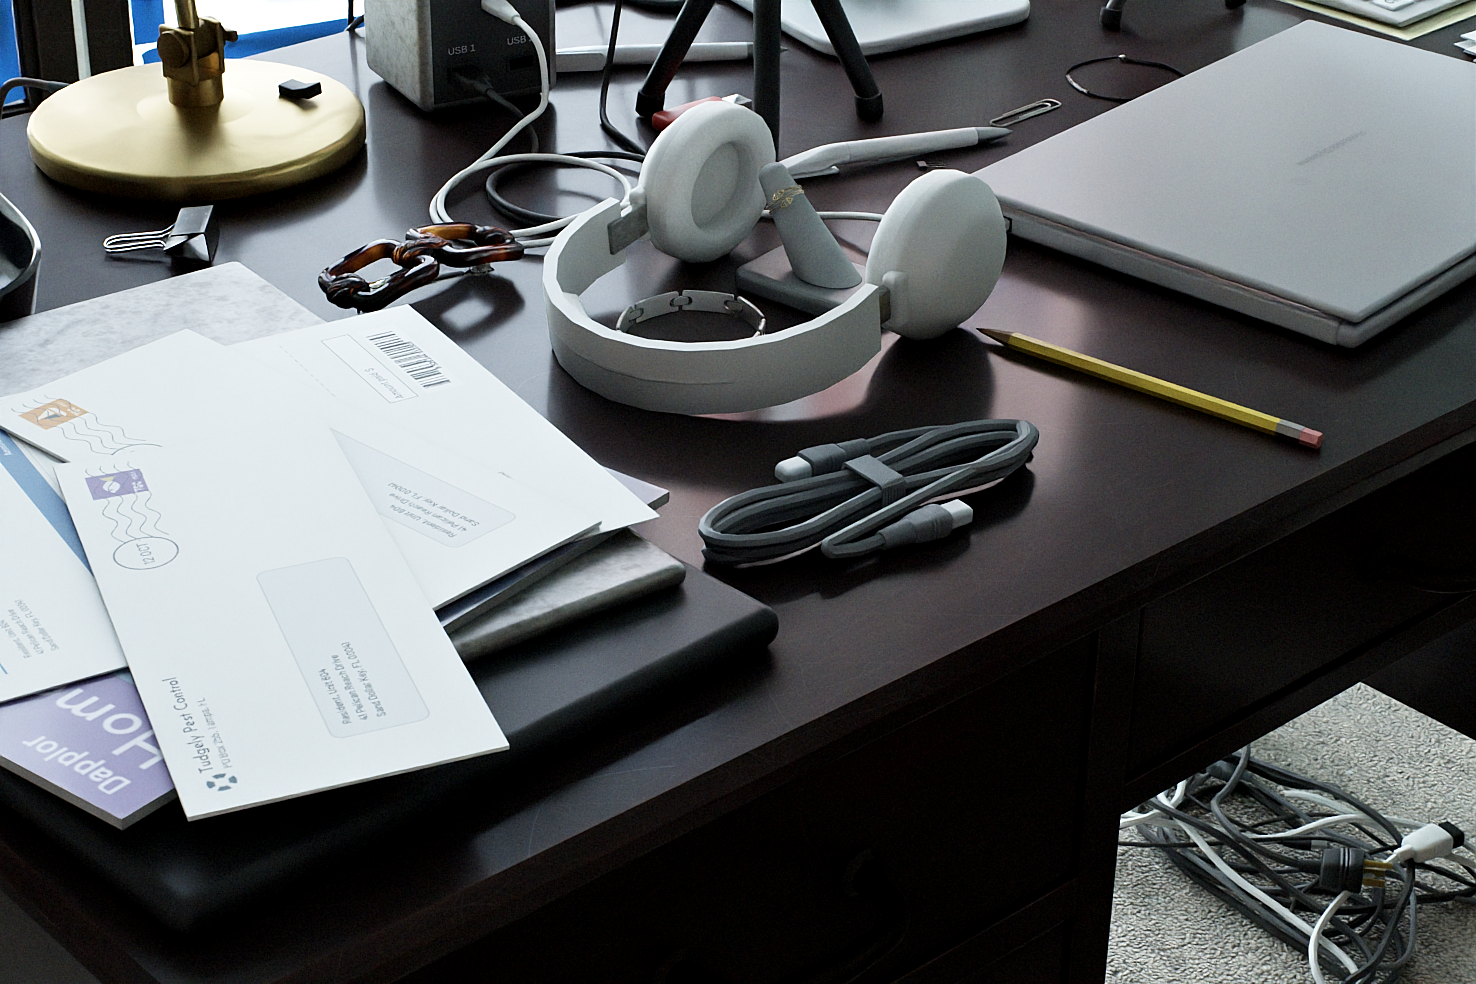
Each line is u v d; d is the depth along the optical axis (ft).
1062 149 4.676
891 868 3.703
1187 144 4.703
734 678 3.376
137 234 4.443
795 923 3.606
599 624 3.378
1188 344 4.195
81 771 3.018
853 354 4.003
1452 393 4.067
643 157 4.743
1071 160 4.635
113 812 2.954
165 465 3.571
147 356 3.858
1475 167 4.632
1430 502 4.290
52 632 3.252
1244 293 4.255
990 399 4.029
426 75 4.890
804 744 3.293
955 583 3.578
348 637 3.224
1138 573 3.632
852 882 3.629
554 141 4.858
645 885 3.376
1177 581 3.692
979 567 3.614
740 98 4.986
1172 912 7.049
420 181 4.694
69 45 9.826
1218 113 4.828
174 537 3.418
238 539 3.413
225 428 3.680
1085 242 4.420
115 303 4.070
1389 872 7.114
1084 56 5.264
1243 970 6.853
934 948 3.858
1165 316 4.279
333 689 3.135
